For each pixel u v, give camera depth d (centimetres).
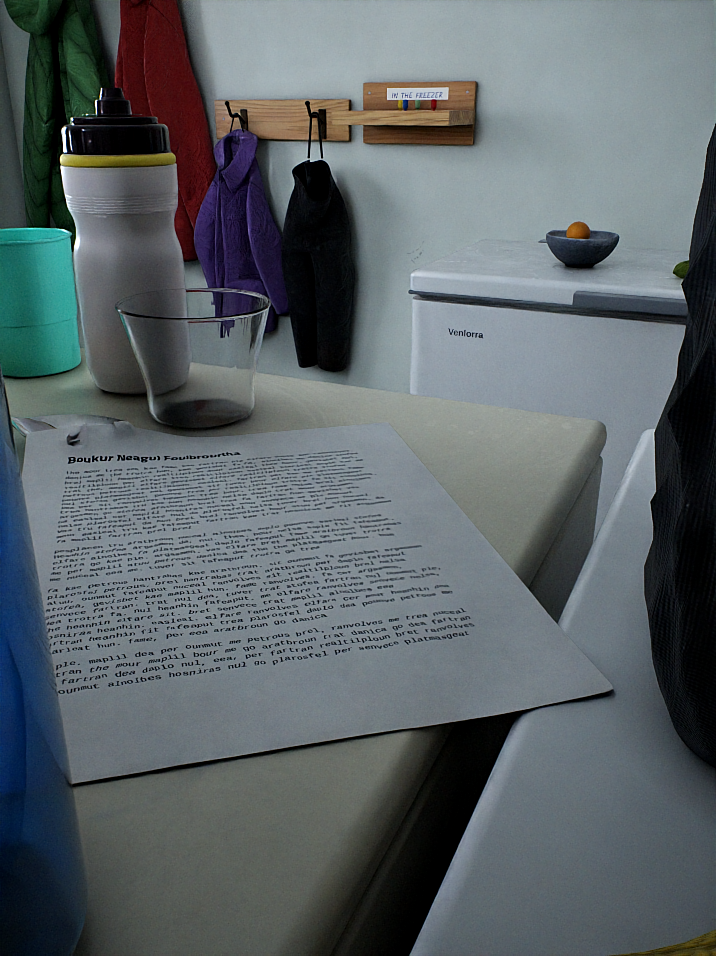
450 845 32.5
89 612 33.6
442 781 29.6
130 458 47.5
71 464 46.5
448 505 42.6
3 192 281.0
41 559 37.6
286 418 54.7
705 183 22.6
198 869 22.4
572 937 20.5
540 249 201.8
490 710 28.3
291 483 45.0
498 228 225.2
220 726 27.4
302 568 36.8
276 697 28.7
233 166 239.8
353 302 251.1
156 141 53.8
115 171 52.6
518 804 24.5
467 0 208.4
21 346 61.7
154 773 25.6
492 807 24.4
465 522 40.9
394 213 235.9
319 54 228.8
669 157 202.0
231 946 20.3
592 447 50.7
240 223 247.2
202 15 238.9
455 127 219.0
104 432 48.7
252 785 25.2
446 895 21.8
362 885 23.2
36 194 265.0
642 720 27.8
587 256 174.3
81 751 26.3
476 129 218.5
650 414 167.1
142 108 241.7
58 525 40.5
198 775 25.5
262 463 47.5
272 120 239.3
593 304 160.4
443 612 33.6
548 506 42.7
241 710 28.1
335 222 235.0
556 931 20.7
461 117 208.1
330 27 224.9
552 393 174.1
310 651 31.2
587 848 23.0
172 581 35.8
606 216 212.7
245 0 232.1
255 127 242.3
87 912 21.2
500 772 25.8
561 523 43.7
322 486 44.7
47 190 265.2
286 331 264.6
